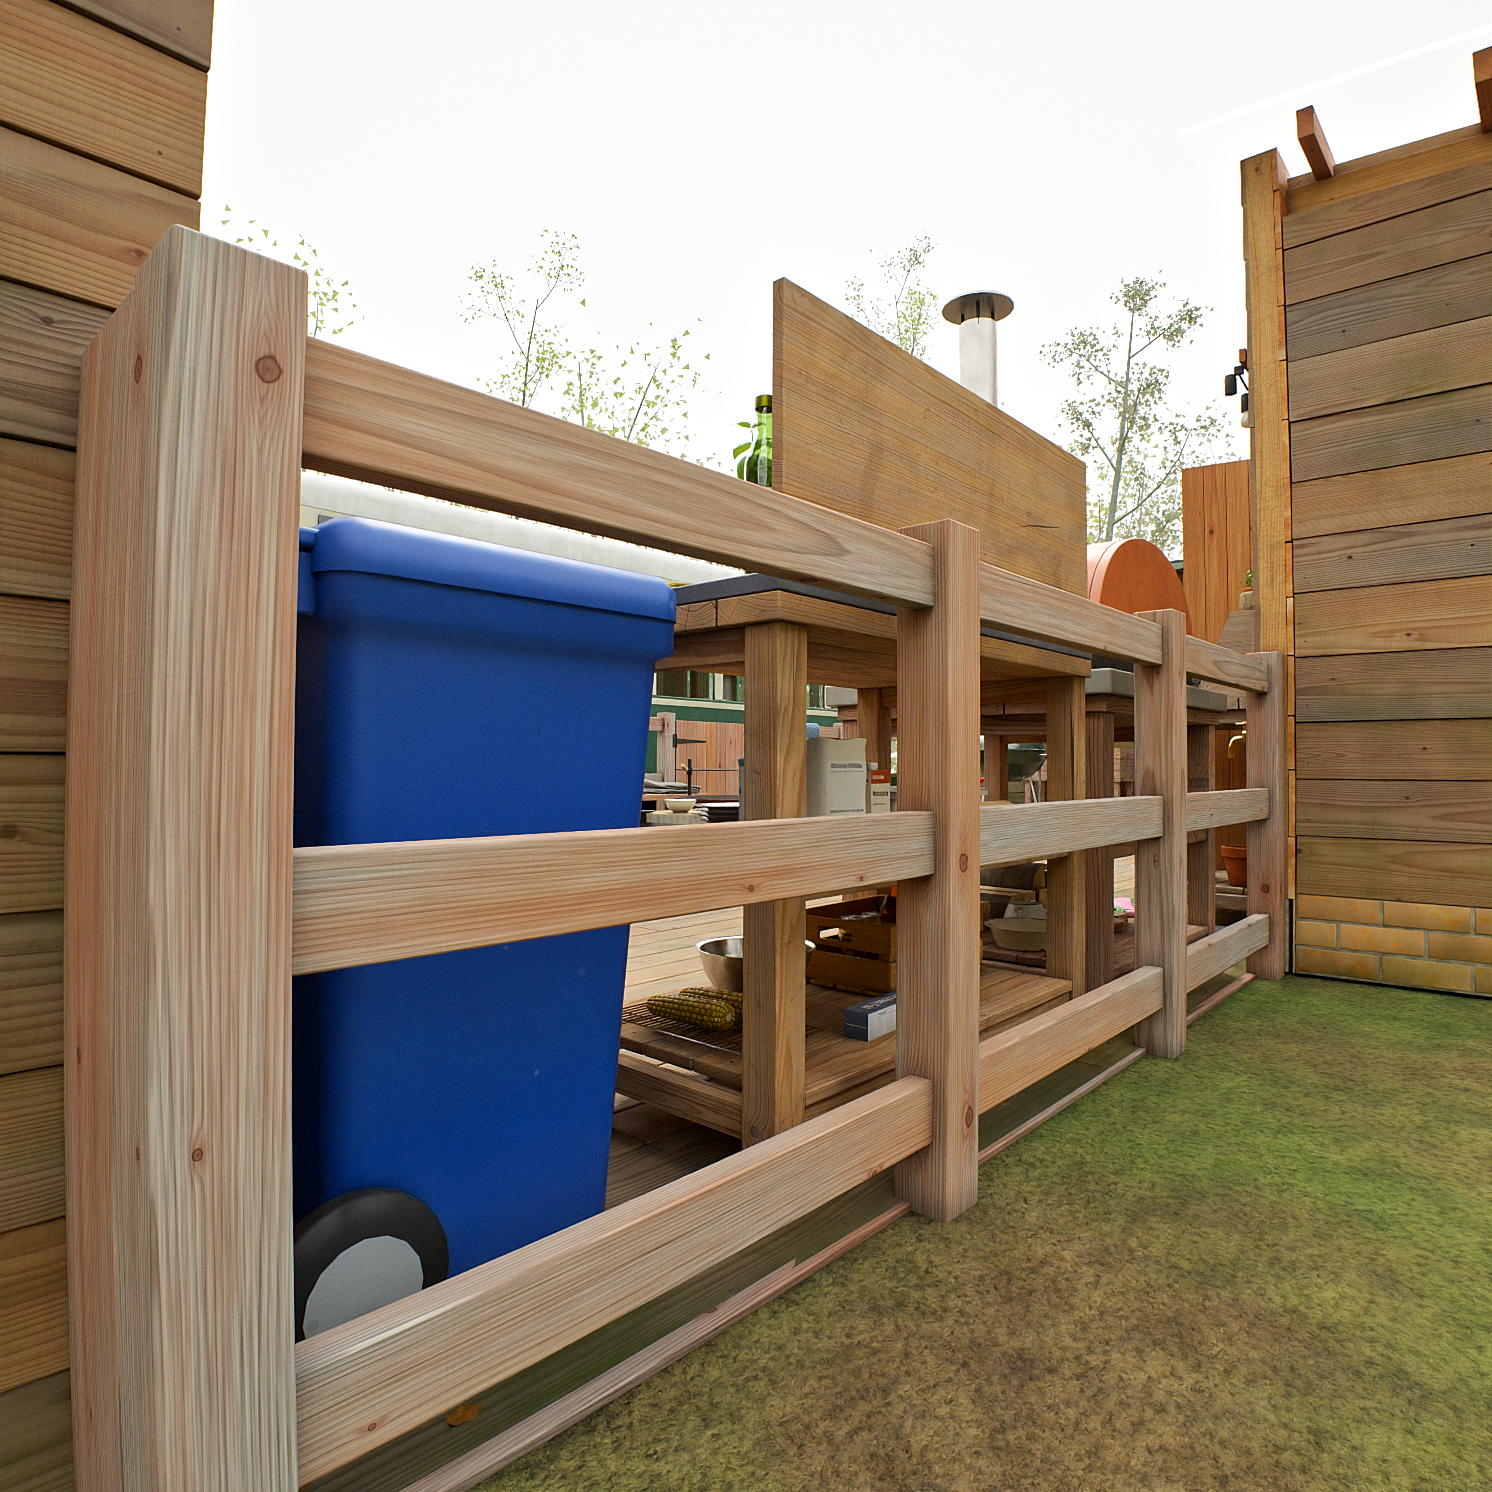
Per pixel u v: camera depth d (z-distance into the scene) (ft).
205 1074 1.929
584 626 3.618
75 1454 2.340
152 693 1.875
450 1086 3.295
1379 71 8.163
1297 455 9.206
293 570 2.084
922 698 4.351
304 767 3.117
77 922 2.284
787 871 3.500
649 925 11.869
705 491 3.198
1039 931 7.863
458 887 2.477
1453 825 8.266
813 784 5.046
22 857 2.353
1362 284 8.811
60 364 2.417
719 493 3.250
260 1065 2.014
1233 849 11.167
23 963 2.352
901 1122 4.064
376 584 2.989
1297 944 9.115
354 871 2.265
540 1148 3.596
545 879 2.687
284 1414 2.025
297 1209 3.183
